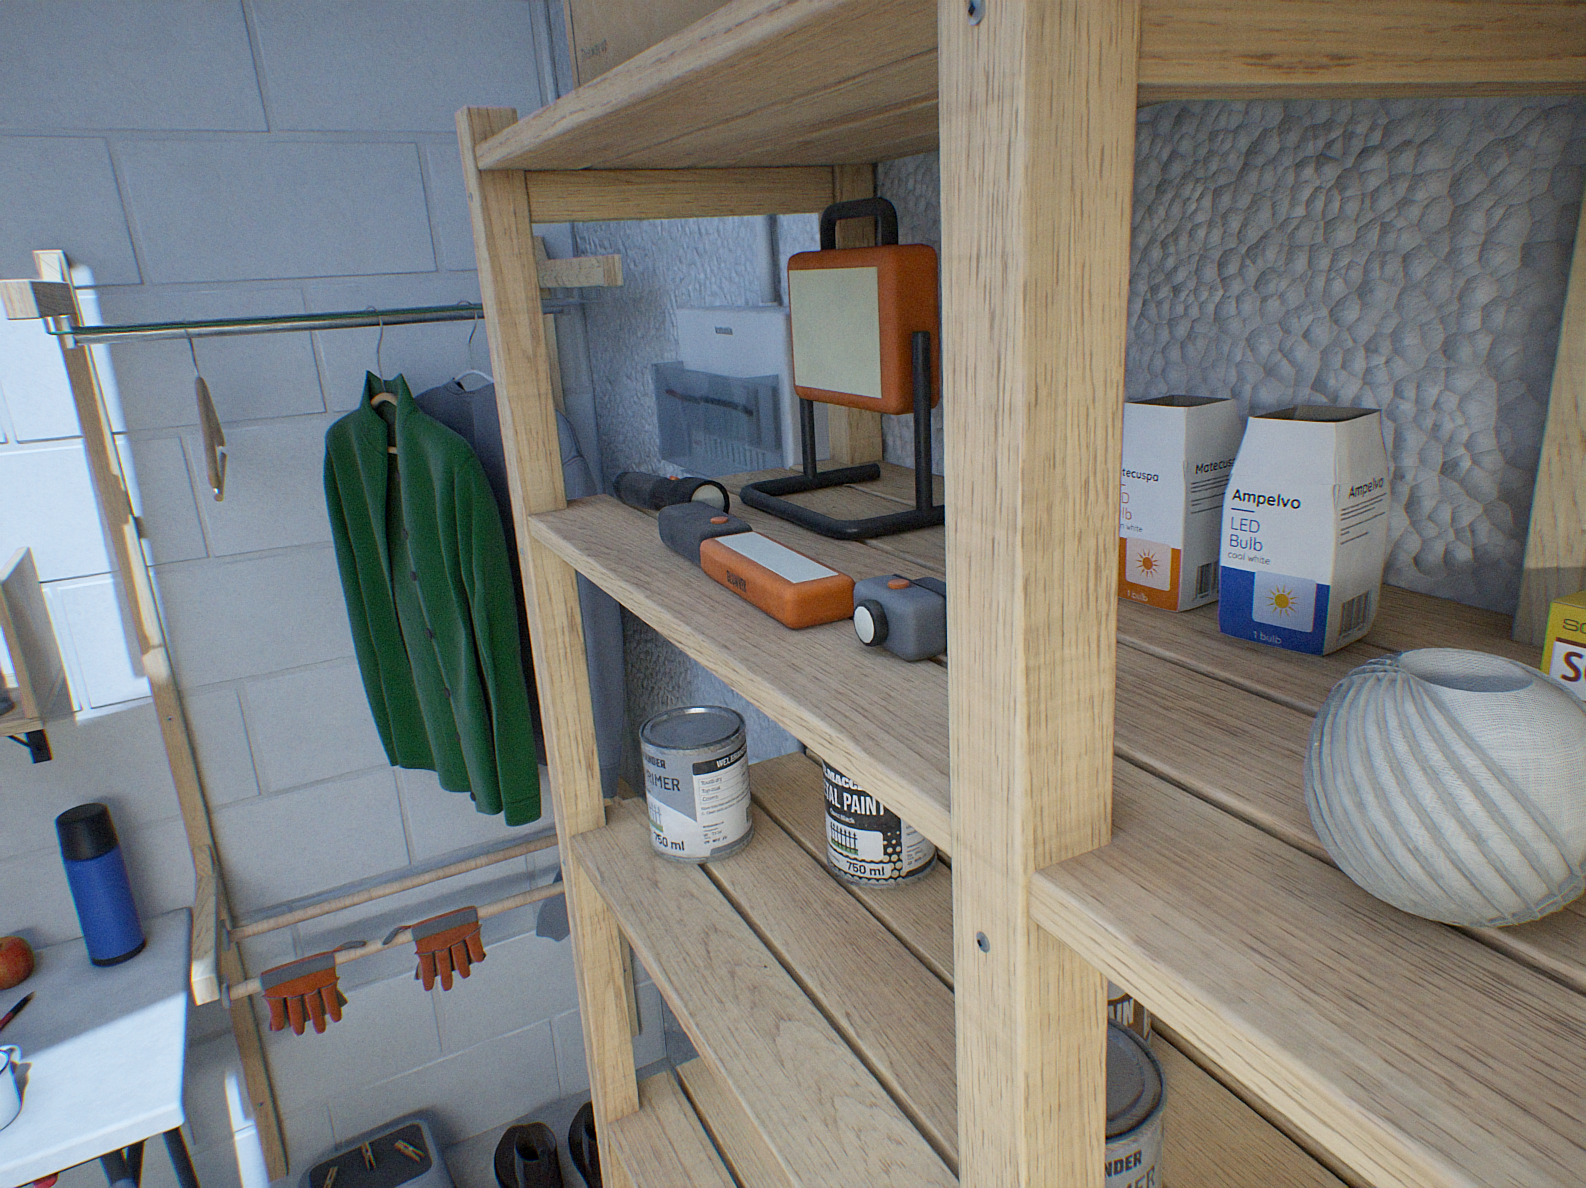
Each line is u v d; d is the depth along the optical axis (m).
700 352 1.392
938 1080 0.754
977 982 0.422
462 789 1.863
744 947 0.910
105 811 1.762
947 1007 0.824
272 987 1.703
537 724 1.955
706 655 0.641
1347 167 0.653
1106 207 0.330
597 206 0.977
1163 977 0.331
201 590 1.866
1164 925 0.351
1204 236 0.751
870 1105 0.735
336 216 1.828
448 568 1.654
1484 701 0.322
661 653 2.036
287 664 1.958
